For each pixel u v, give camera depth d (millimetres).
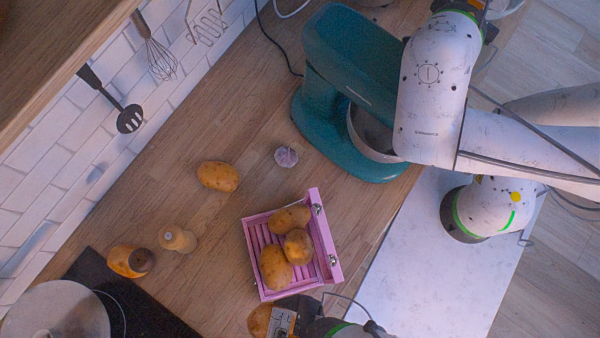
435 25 638
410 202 1165
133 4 432
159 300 1035
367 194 1107
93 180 1008
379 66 814
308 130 1112
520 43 2245
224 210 1092
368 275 1115
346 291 1923
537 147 645
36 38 407
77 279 1039
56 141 810
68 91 757
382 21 1233
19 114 389
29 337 844
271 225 1011
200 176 1062
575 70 2211
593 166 607
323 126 1113
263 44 1209
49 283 888
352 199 1103
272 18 1231
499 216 914
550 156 639
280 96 1171
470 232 1059
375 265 1122
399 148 728
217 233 1077
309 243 983
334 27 833
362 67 813
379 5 1224
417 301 1101
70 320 855
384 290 1106
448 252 1132
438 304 1099
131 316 1019
